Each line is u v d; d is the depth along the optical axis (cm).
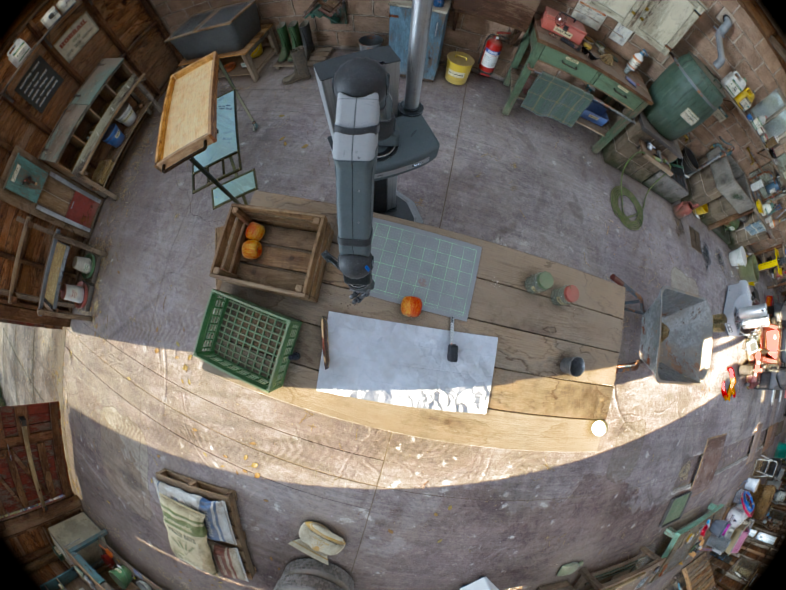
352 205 47.4
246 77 212.0
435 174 194.4
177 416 159.0
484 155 199.1
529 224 190.4
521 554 146.2
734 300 170.2
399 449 162.8
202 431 158.5
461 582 141.2
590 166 203.5
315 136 198.1
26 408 86.5
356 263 55.1
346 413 93.0
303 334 97.2
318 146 196.5
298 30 184.6
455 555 147.3
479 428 93.1
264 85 209.2
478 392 95.2
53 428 122.3
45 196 105.3
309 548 141.8
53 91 66.3
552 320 100.4
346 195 46.2
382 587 139.7
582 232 191.4
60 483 103.3
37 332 156.5
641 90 121.0
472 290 101.1
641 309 147.1
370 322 98.4
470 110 207.1
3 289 66.5
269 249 100.9
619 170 205.5
